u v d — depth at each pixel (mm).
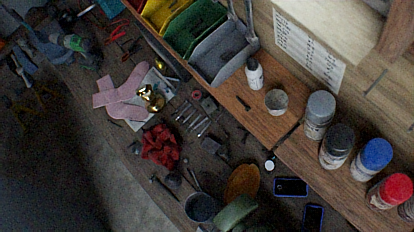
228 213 1012
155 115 1429
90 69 1526
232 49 1111
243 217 1052
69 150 2265
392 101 738
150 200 2115
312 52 866
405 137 804
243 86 1059
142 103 1454
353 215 869
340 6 614
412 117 719
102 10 1567
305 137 969
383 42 556
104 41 1582
